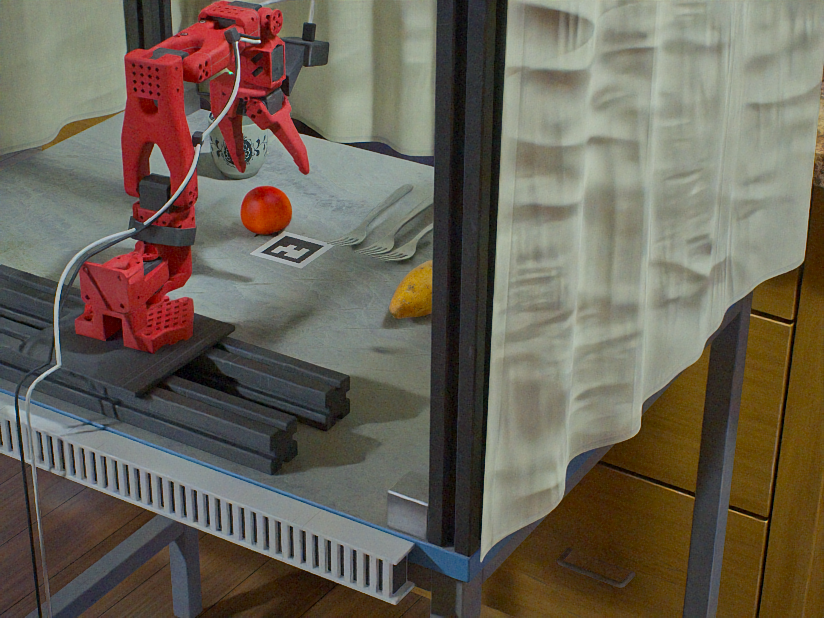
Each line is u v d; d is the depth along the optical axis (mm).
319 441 1551
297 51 1742
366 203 1998
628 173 1427
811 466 2120
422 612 2676
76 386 1598
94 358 1585
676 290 1595
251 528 1478
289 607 2684
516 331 1329
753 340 2095
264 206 1894
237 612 2672
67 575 2749
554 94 1253
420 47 2057
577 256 1365
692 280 1620
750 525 2205
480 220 1261
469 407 1336
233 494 1482
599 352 1497
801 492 2143
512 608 2494
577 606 2423
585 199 1391
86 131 2179
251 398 1596
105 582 2399
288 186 2038
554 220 1309
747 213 1752
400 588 1435
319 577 2751
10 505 2917
